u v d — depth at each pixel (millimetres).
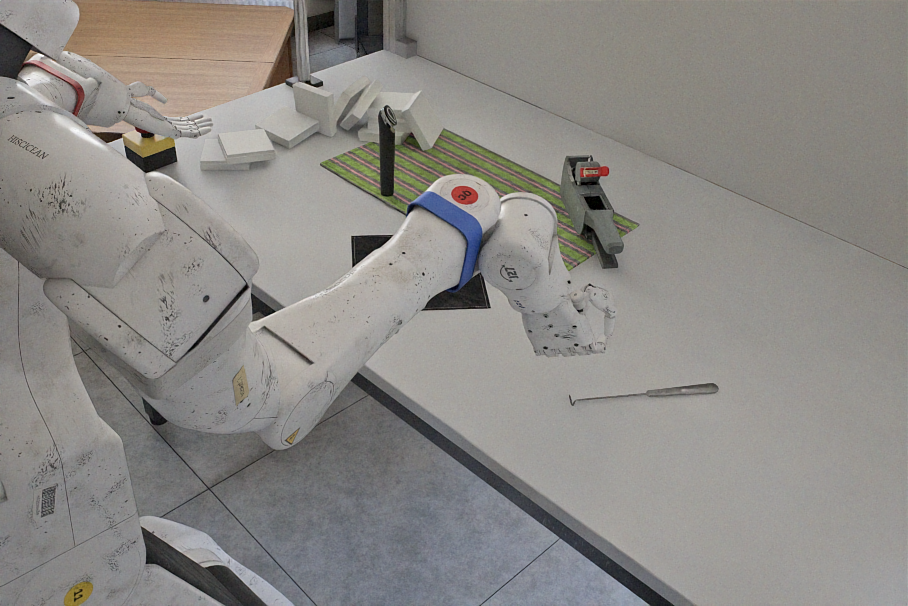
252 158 1604
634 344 1277
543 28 1792
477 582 1765
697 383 1216
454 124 1808
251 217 1495
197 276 530
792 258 1475
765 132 1547
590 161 1554
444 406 1157
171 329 530
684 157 1688
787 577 969
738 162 1610
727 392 1205
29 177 513
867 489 1076
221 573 1233
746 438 1137
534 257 934
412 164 1658
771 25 1456
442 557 1808
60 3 618
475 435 1118
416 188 1588
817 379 1235
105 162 528
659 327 1311
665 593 964
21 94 575
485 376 1207
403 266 886
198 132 1545
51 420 745
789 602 944
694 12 1543
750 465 1099
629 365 1239
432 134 1712
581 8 1707
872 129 1412
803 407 1188
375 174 1621
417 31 2054
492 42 1906
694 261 1454
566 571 1795
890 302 1389
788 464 1104
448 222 922
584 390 1194
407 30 2076
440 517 1889
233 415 667
